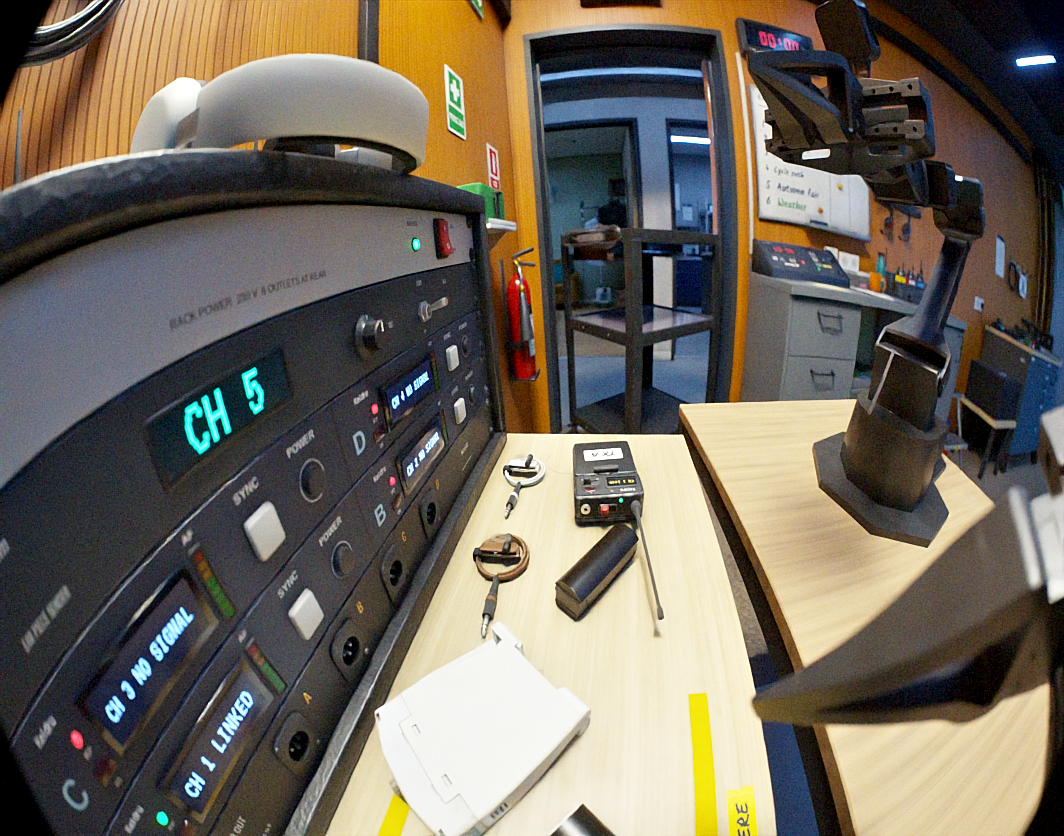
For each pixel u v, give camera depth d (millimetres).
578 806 109
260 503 113
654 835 100
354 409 180
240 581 97
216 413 92
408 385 234
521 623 222
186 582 71
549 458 404
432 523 269
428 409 267
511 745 133
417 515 248
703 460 407
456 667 172
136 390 57
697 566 243
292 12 270
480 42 1064
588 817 102
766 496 309
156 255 59
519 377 1599
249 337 107
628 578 246
